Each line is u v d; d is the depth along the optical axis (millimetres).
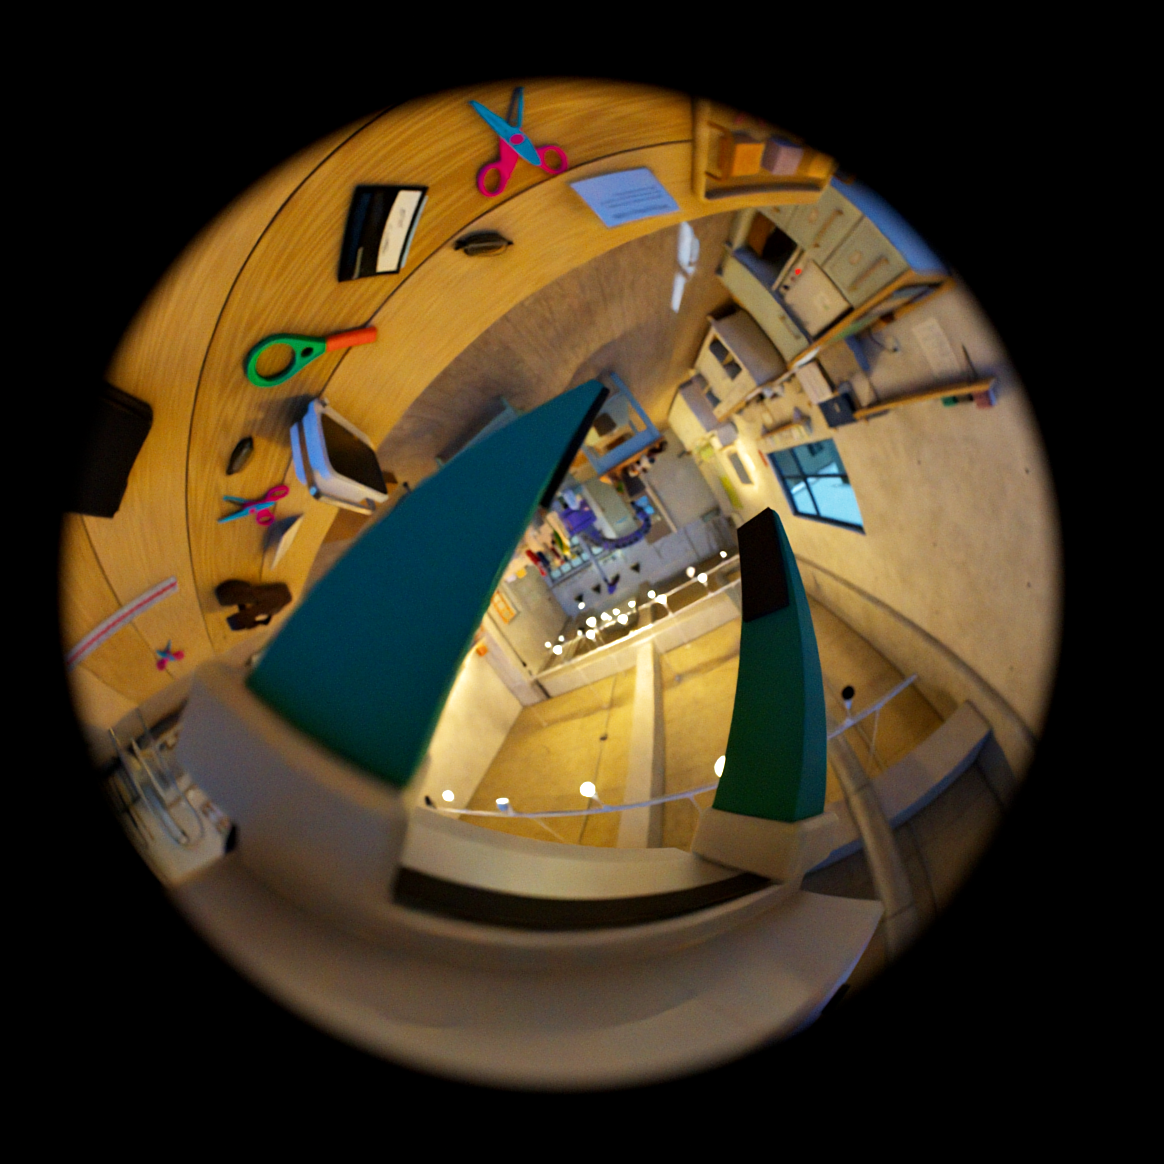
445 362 324
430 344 271
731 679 3327
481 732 5027
